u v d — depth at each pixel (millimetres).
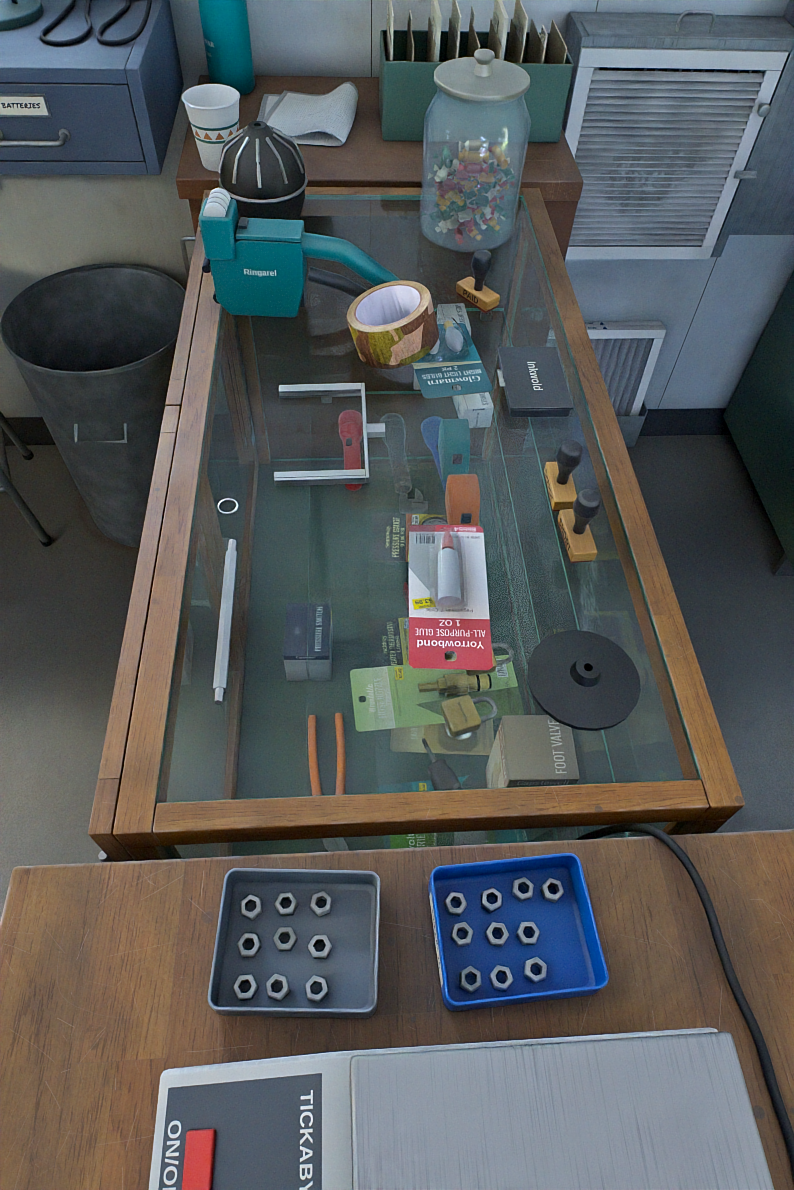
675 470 2144
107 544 1920
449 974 528
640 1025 515
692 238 1596
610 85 1354
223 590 705
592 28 1312
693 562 1950
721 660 1779
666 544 1982
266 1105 426
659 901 563
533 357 913
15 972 521
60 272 1646
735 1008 523
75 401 1517
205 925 543
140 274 1678
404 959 534
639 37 1306
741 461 2174
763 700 1720
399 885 564
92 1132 471
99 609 1804
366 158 1226
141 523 1834
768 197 1589
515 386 880
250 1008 487
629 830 609
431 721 1064
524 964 531
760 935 552
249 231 887
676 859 582
